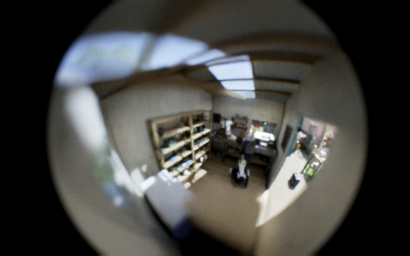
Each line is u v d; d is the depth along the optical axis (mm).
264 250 401
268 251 343
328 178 240
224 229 267
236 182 1898
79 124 144
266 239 531
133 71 248
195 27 254
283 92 1438
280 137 1859
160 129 1575
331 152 275
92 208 74
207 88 720
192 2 94
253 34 337
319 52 234
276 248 297
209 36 362
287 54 522
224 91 1016
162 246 261
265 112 2130
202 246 313
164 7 100
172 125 1857
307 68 566
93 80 130
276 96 1725
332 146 275
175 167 1917
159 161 1667
